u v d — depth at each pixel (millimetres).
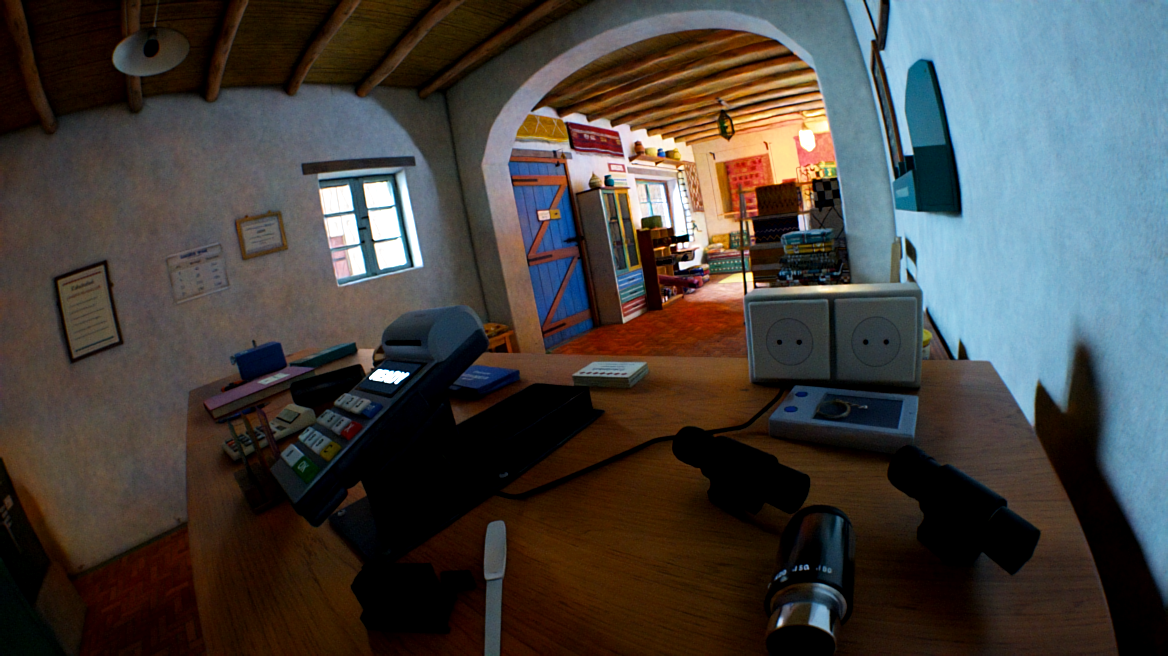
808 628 142
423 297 3506
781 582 145
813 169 6387
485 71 3183
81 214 1317
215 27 1366
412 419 278
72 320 1324
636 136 6405
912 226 1219
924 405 294
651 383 510
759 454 225
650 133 6651
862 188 1860
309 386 699
